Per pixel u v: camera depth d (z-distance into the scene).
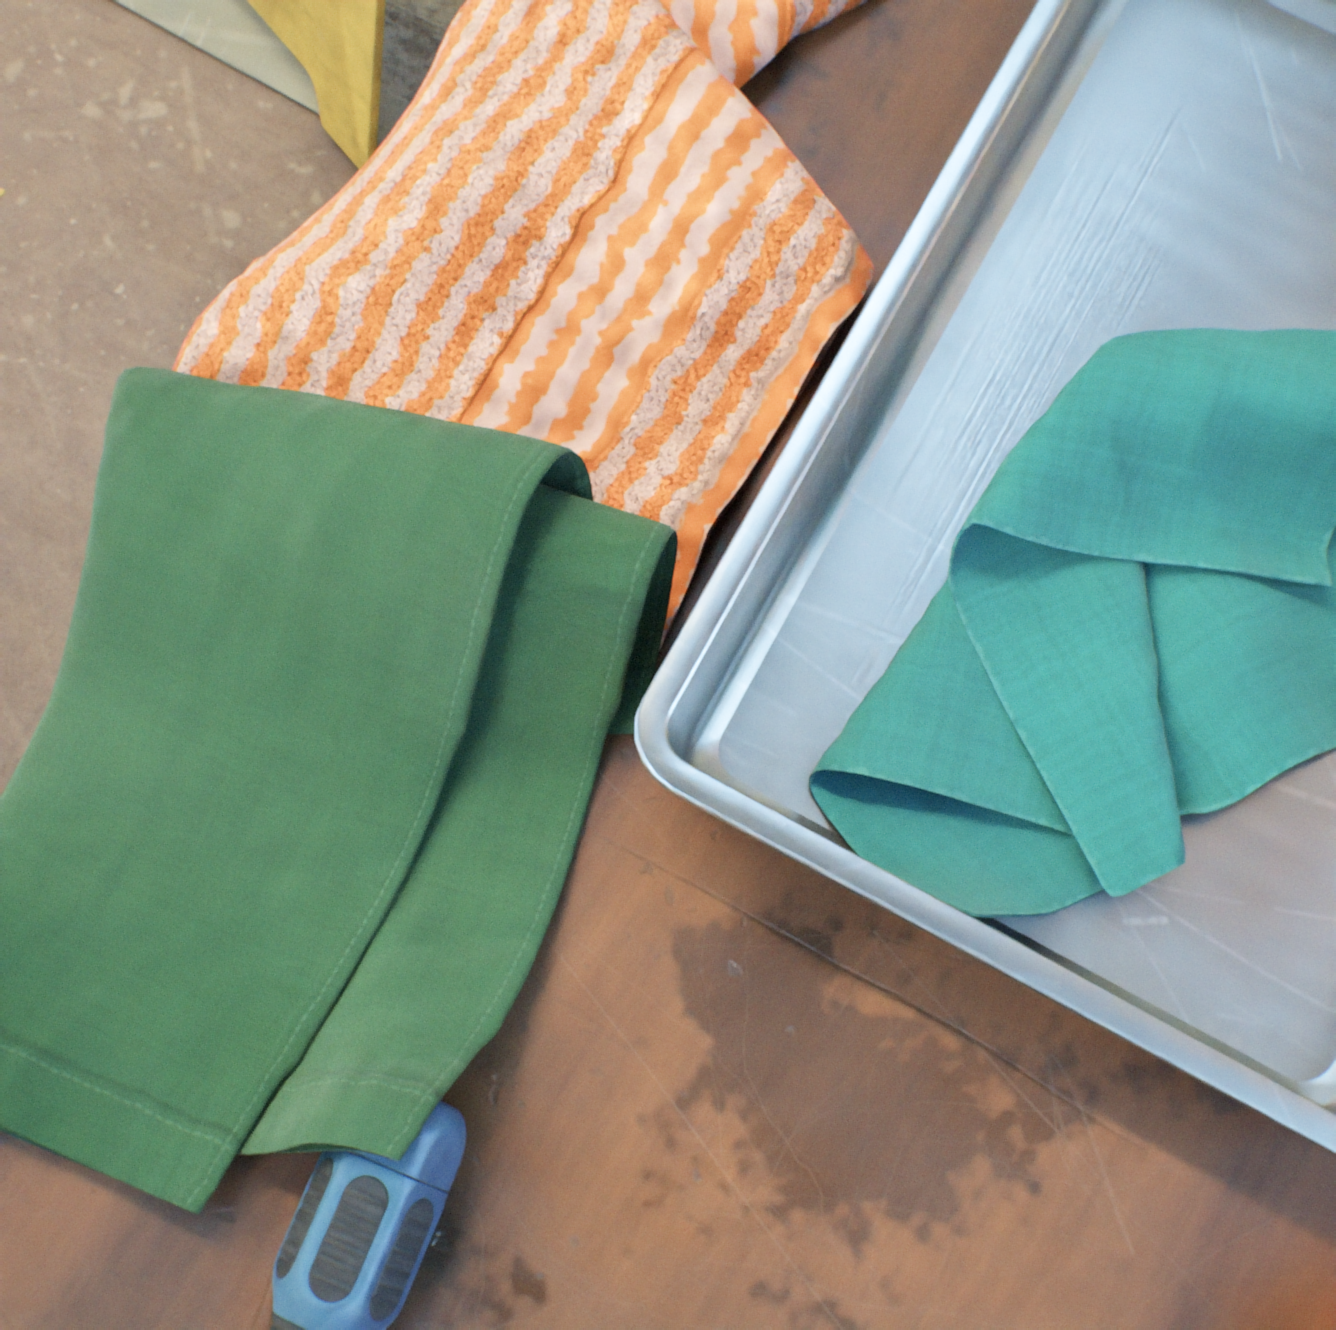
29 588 1.515
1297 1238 0.505
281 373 0.549
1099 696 0.524
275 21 1.570
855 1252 0.503
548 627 0.516
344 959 0.514
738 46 0.573
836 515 0.549
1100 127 0.580
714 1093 0.513
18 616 1.509
